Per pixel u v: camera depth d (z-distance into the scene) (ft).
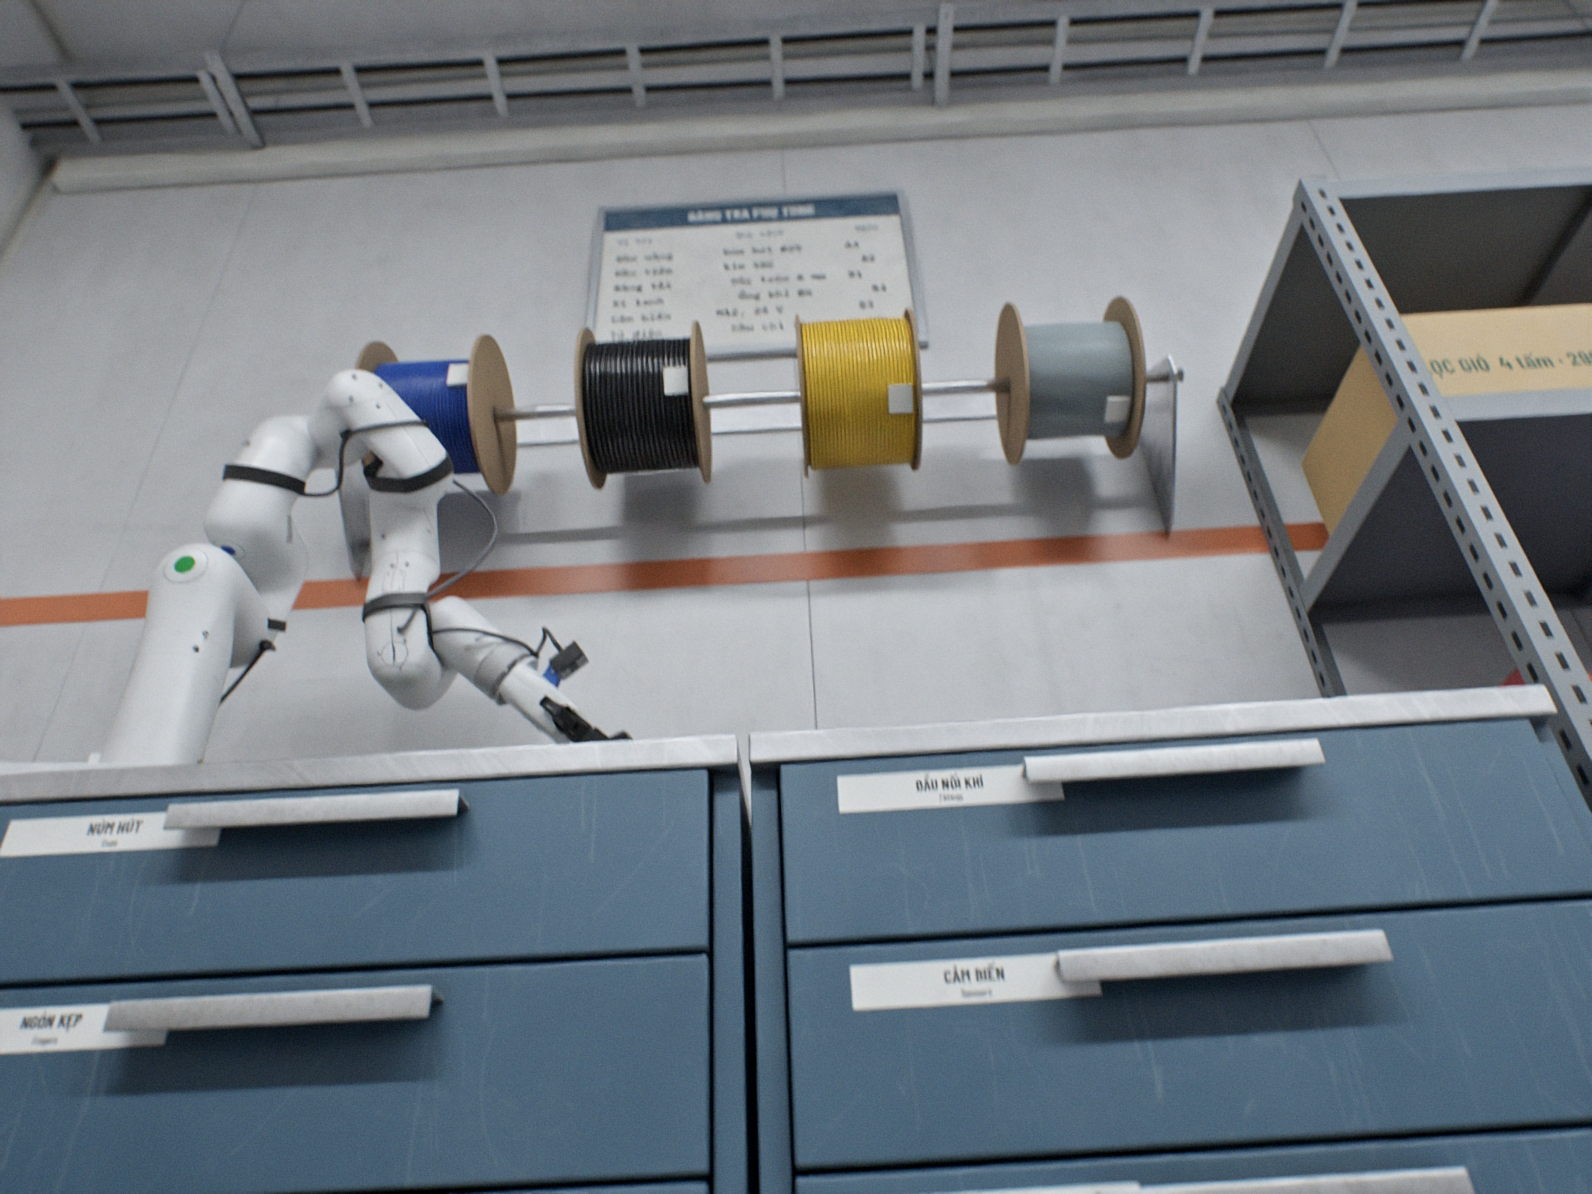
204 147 8.171
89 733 5.338
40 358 6.903
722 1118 2.819
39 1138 2.790
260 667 5.523
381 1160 2.735
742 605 5.636
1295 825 3.152
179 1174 2.732
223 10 8.118
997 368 5.923
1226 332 6.647
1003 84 7.864
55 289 7.287
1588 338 4.721
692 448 5.441
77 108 7.668
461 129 8.174
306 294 7.160
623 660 5.473
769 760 3.329
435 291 7.127
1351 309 4.713
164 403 6.631
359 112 7.795
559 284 7.119
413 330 6.920
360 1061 2.873
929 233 7.277
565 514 6.020
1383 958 2.821
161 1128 2.794
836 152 7.831
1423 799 3.182
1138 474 6.036
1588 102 7.865
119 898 3.151
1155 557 5.709
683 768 3.342
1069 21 7.495
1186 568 5.667
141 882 3.177
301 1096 2.828
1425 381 4.343
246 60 7.508
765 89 7.934
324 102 8.457
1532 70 7.892
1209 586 5.598
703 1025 2.897
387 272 7.256
